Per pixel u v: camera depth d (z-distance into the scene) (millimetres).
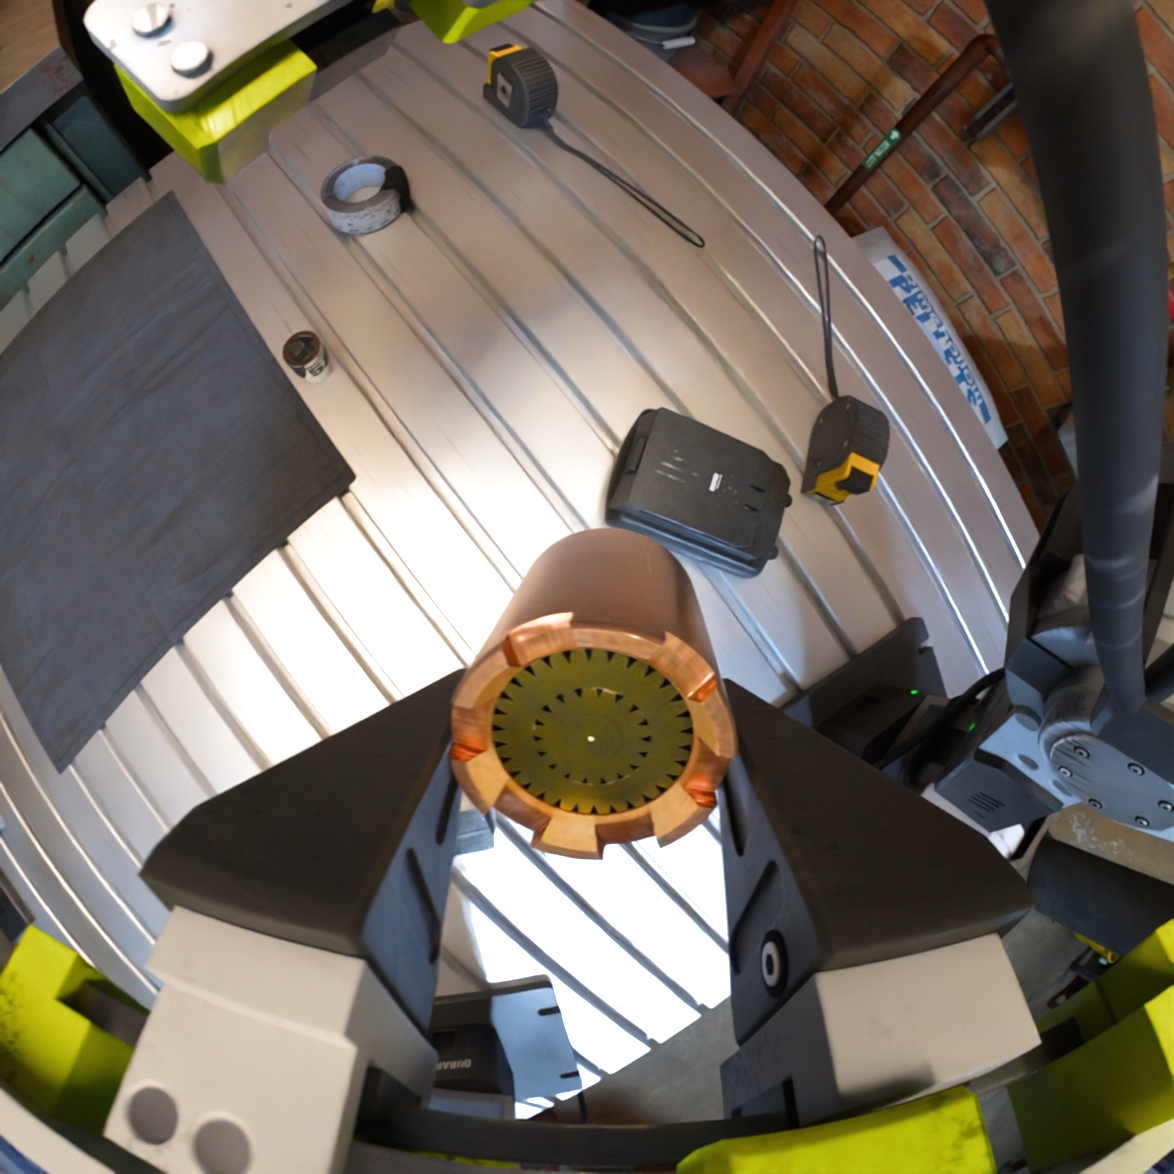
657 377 351
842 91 818
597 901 334
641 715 71
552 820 75
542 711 72
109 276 286
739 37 880
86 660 283
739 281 360
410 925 53
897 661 360
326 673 313
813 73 832
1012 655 98
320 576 314
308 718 312
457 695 66
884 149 746
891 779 63
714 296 356
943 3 467
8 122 160
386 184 294
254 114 52
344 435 318
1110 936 898
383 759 66
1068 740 80
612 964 334
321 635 313
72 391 282
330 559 315
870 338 376
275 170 309
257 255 308
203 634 301
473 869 323
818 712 349
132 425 292
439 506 326
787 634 357
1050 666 88
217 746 300
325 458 315
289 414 311
